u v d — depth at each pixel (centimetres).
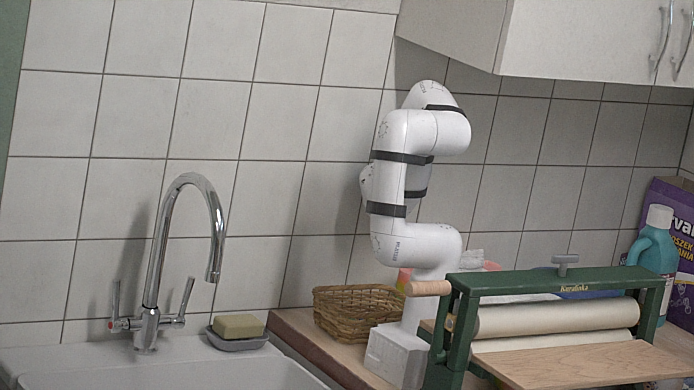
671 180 331.3
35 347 251.4
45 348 251.8
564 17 261.0
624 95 321.8
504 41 254.7
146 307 260.1
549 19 259.0
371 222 252.5
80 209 251.5
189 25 254.8
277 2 263.8
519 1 253.8
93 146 249.9
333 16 271.8
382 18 278.3
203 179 244.1
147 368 253.2
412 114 252.1
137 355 256.4
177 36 253.8
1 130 239.4
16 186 243.5
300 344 270.6
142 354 256.8
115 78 249.0
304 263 282.5
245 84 264.3
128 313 262.4
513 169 308.2
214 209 240.0
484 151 302.1
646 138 329.5
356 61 277.3
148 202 258.9
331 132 278.2
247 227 272.6
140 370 252.4
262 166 271.0
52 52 241.1
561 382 230.1
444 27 268.4
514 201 310.7
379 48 279.7
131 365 251.6
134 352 257.0
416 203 271.6
